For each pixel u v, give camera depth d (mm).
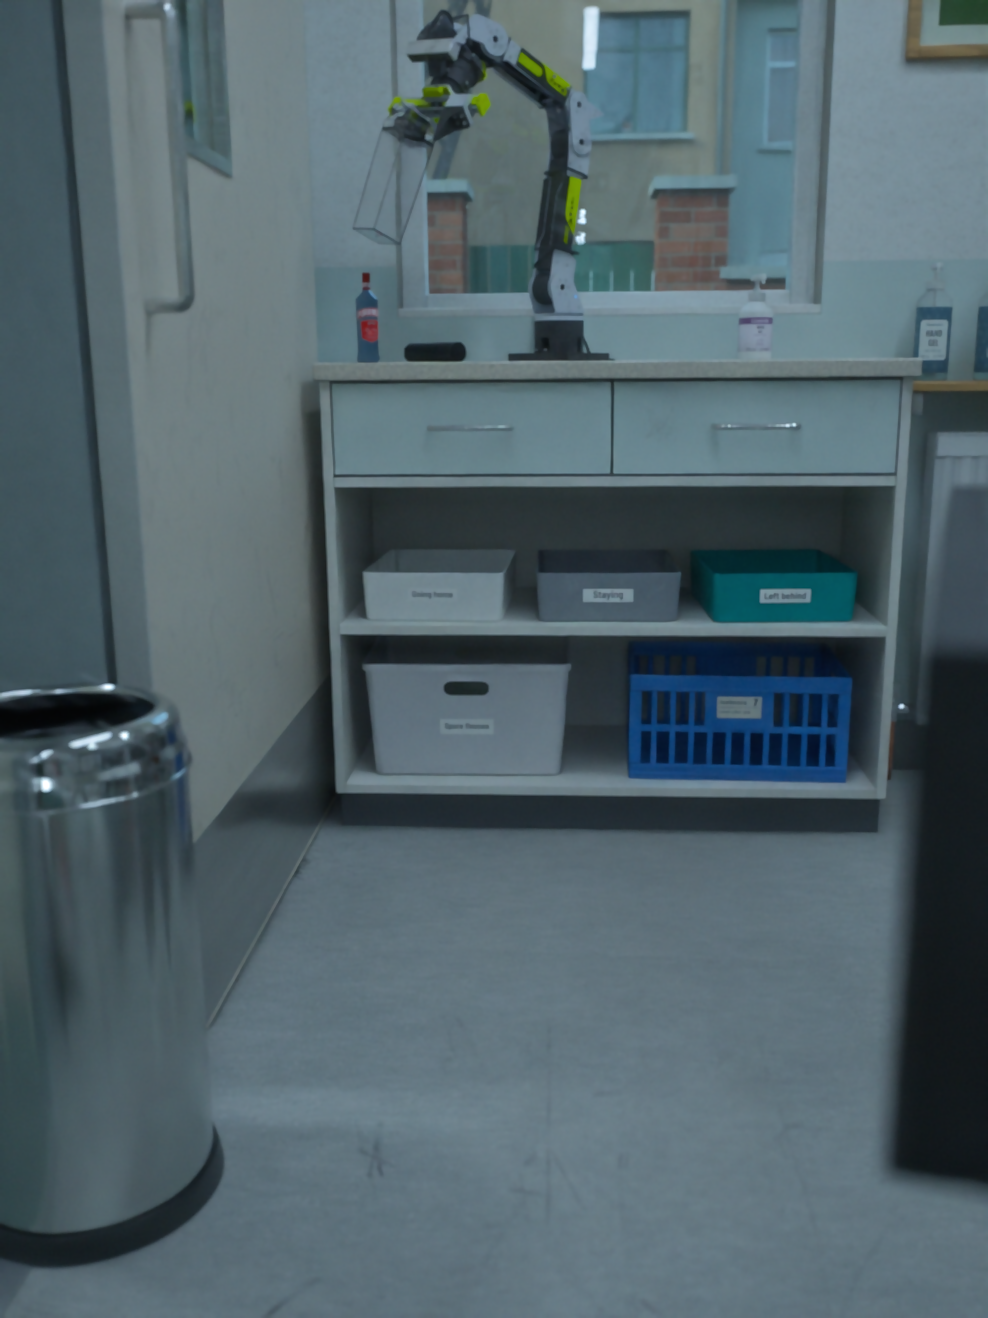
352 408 2154
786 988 1743
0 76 1263
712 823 2335
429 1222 1272
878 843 2269
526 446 2152
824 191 2452
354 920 1969
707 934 1911
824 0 2420
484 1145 1397
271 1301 1165
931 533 2463
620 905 2016
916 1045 338
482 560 2532
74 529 1367
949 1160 342
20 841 1120
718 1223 1267
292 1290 1179
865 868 2156
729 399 2115
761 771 2306
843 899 2032
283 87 2017
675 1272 1199
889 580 2176
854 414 2110
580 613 2249
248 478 1813
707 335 2499
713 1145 1394
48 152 1278
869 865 2169
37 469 1354
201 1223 1273
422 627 2238
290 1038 1623
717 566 2506
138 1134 1221
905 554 2577
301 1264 1213
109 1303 1165
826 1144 1394
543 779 2331
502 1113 1456
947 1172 343
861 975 1779
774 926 1936
